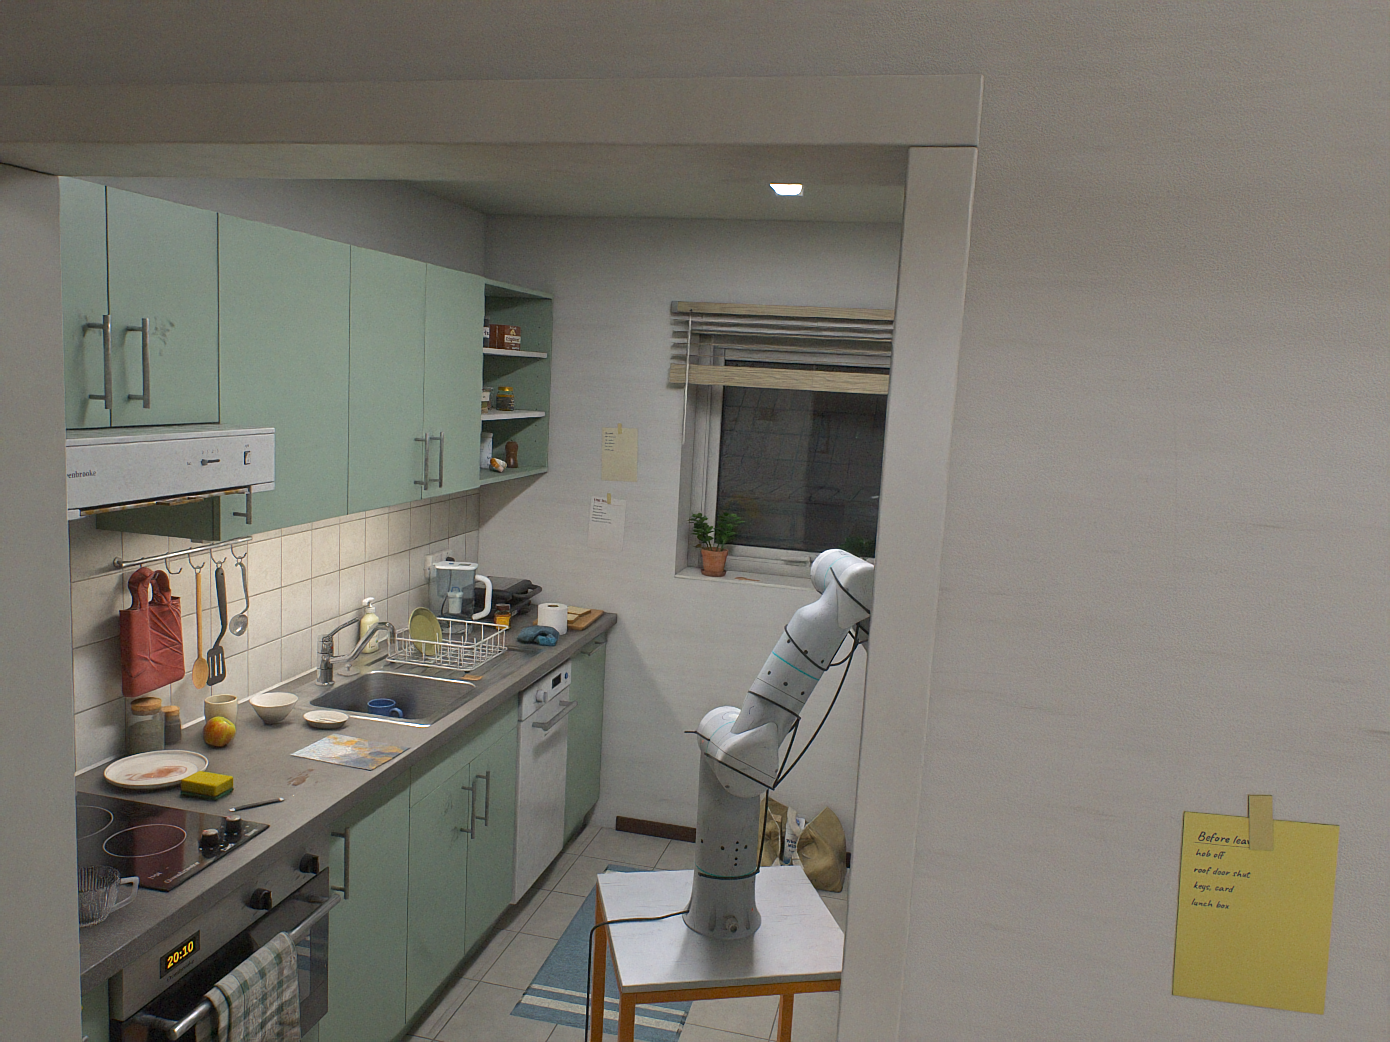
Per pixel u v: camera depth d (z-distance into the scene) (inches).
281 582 119.55
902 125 29.94
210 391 86.87
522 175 38.02
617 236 158.58
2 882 44.39
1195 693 30.62
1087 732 31.49
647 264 157.99
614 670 167.15
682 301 155.11
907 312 30.52
